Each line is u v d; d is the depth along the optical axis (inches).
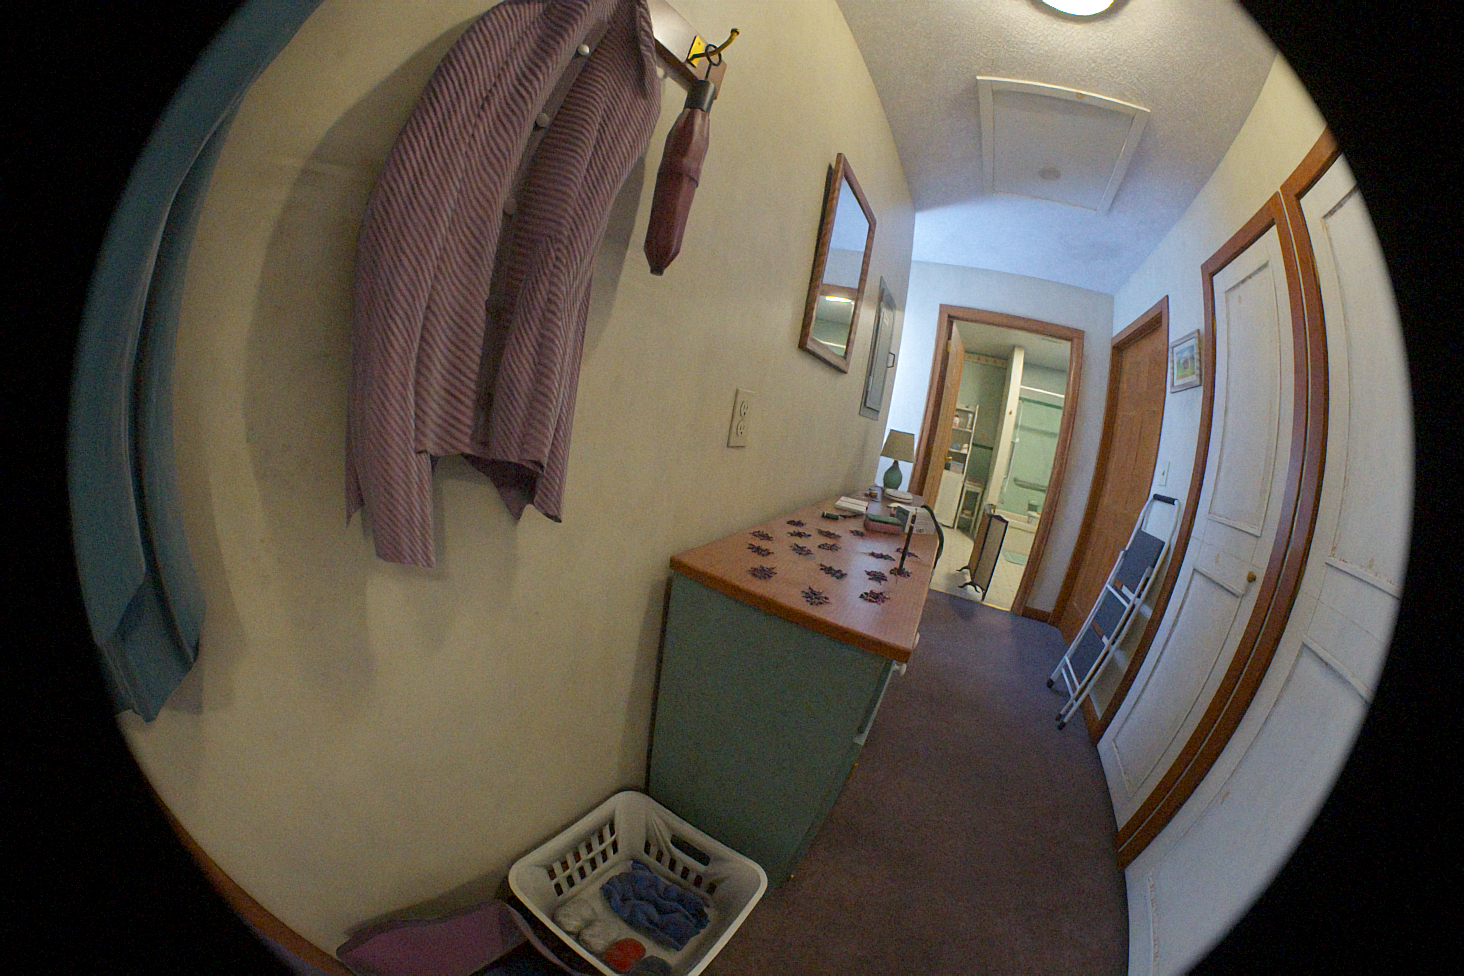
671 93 16.73
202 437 4.42
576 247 11.80
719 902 21.70
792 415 40.12
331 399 8.65
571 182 11.02
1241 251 19.85
